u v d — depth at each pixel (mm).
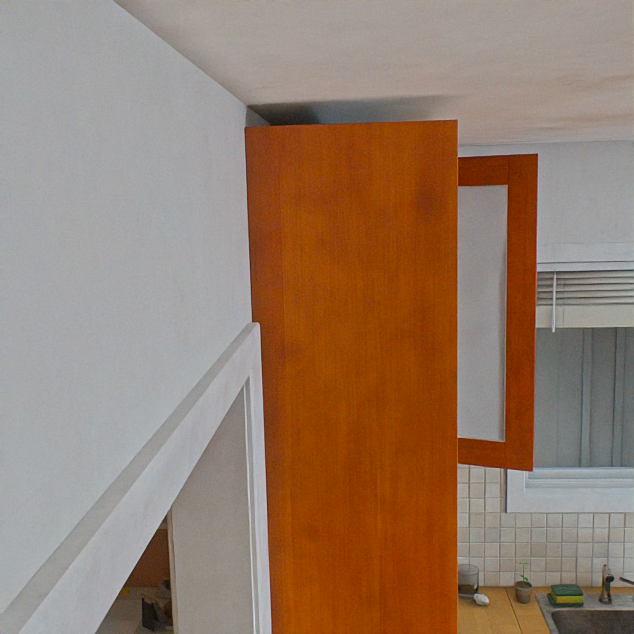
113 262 548
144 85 636
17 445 390
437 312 1218
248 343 1074
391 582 1290
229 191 1048
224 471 1168
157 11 593
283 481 1276
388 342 1230
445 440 1248
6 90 385
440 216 1195
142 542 559
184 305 767
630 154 2494
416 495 1265
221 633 1208
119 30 571
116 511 492
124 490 522
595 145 2497
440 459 1253
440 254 1204
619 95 1236
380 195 1196
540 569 2716
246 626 1204
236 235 1101
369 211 1201
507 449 2522
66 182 462
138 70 619
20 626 358
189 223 796
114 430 543
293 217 1209
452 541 1273
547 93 1182
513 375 2478
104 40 537
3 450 375
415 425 1247
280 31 679
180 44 723
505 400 2502
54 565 418
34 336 413
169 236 711
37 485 413
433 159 1183
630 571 2697
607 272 2566
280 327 1237
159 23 634
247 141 1196
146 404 625
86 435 488
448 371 1231
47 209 433
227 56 792
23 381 398
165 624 2539
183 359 758
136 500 531
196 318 822
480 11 625
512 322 2455
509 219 2411
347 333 1232
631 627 2567
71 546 440
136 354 600
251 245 1220
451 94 1159
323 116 1430
